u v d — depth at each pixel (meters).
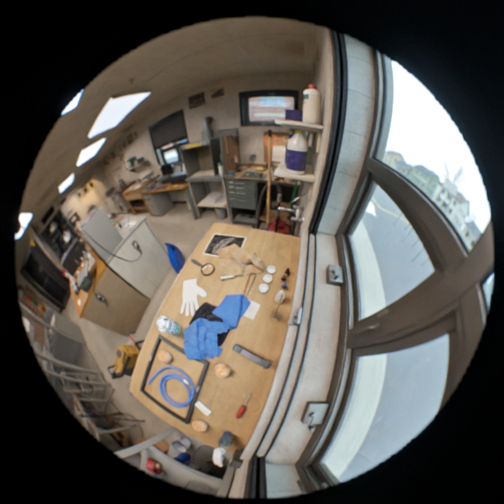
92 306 0.654
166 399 0.321
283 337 0.553
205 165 2.114
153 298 1.580
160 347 0.500
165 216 2.853
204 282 0.742
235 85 0.901
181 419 0.258
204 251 0.884
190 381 0.405
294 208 1.081
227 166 1.691
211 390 0.396
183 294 0.691
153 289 1.604
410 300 0.147
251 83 0.856
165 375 0.403
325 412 0.210
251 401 0.369
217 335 0.559
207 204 2.351
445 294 0.057
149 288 1.526
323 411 0.214
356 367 0.257
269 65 0.470
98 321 0.700
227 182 1.797
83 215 2.247
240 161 2.019
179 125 1.552
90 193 2.272
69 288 1.322
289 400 0.282
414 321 0.116
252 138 1.653
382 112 0.138
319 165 0.522
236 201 2.032
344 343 0.351
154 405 0.280
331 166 0.459
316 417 0.203
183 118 1.417
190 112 1.316
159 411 0.264
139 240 1.265
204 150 1.863
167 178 2.332
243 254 0.822
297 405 0.268
